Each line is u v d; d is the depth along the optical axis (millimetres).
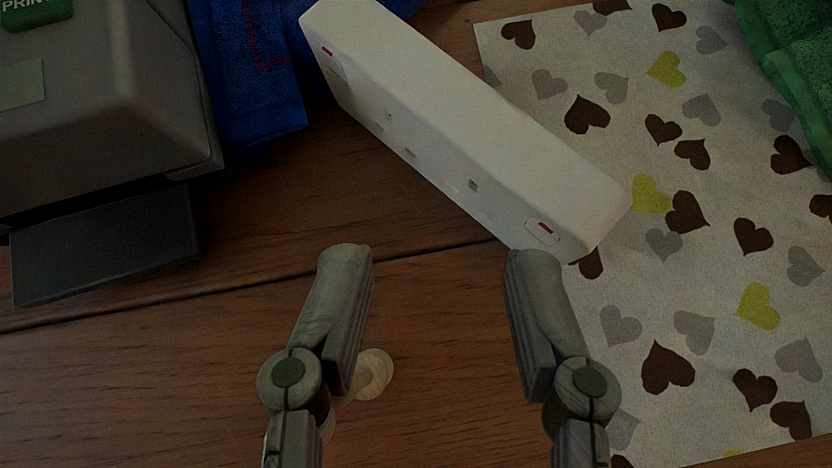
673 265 202
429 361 194
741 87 224
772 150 215
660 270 201
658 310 197
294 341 79
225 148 202
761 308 196
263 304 201
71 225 189
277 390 69
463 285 202
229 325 199
